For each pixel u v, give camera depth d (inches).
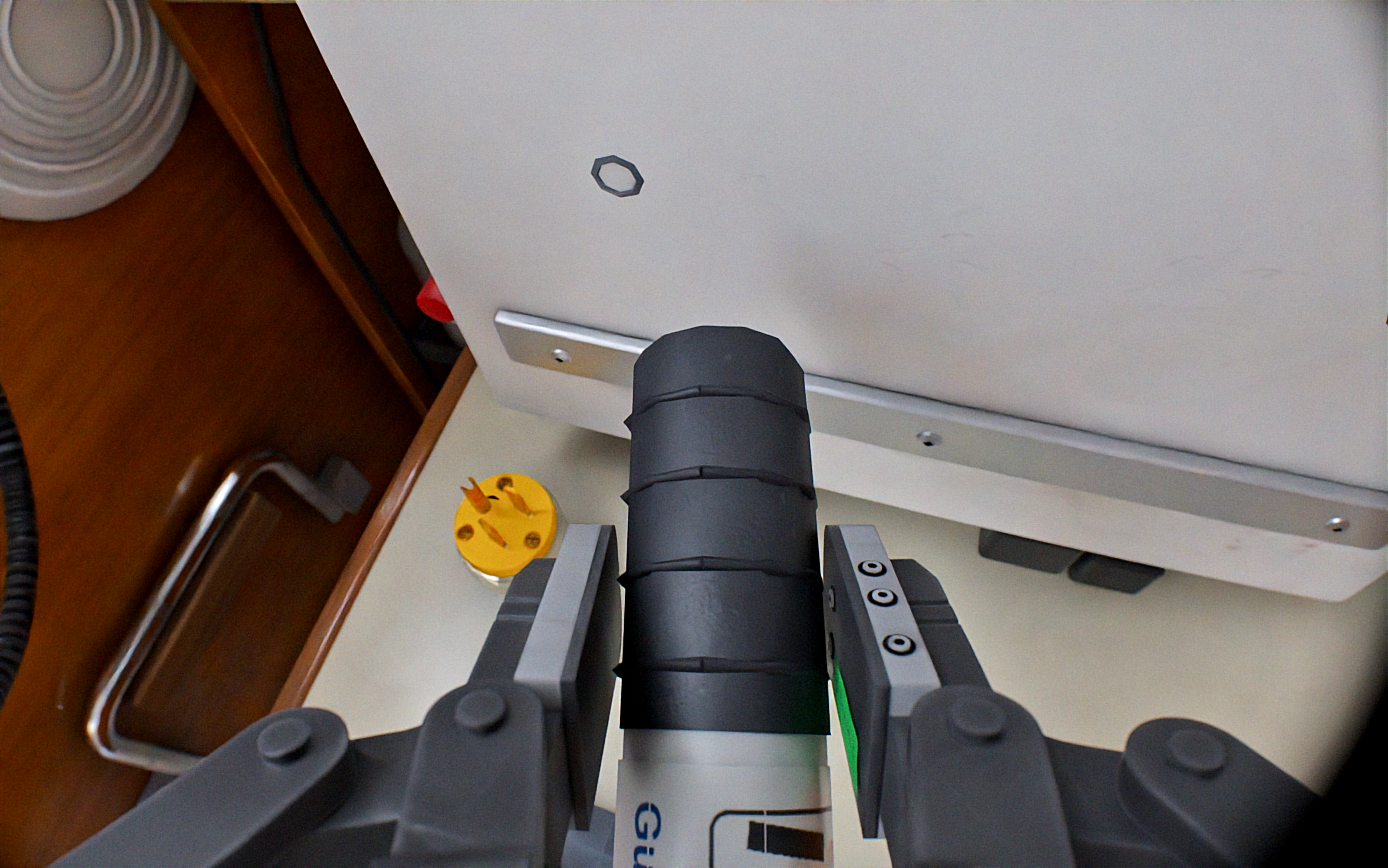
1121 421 6.28
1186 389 5.67
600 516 11.15
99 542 13.87
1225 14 3.45
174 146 13.99
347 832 2.54
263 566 18.70
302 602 20.51
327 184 16.76
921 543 10.24
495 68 5.54
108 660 14.41
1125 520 7.51
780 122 5.06
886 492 8.78
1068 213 4.81
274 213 16.90
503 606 3.88
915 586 3.79
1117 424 6.33
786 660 3.62
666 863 3.20
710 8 4.55
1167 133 4.09
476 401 12.70
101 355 13.31
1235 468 6.07
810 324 6.72
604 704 3.82
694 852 3.18
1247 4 3.36
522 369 9.45
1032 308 5.61
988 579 9.80
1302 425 5.48
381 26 5.58
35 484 12.38
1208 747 2.21
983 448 7.00
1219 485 6.17
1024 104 4.31
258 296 16.93
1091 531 7.91
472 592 10.72
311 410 19.46
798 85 4.78
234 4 13.28
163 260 14.28
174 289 14.66
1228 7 3.41
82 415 13.12
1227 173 4.13
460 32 5.38
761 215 5.83
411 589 10.87
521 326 8.19
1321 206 4.01
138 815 2.33
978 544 9.41
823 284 6.23
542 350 8.43
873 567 3.68
